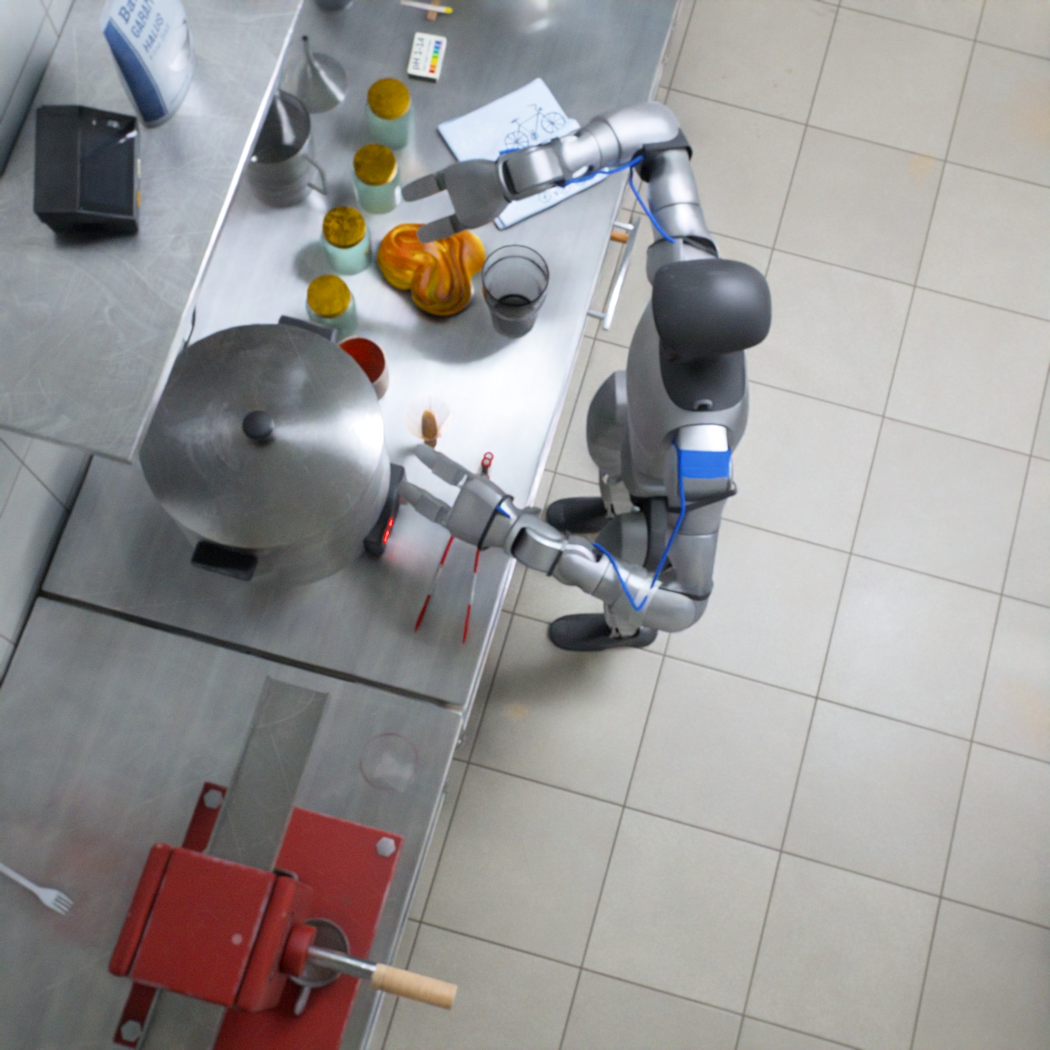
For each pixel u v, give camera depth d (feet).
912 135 10.791
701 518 6.232
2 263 5.425
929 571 9.917
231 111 5.630
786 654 9.723
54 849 6.662
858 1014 9.139
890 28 11.019
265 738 6.188
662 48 7.891
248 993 5.598
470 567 7.088
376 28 7.846
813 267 10.480
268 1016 6.467
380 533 6.861
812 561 9.901
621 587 6.407
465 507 6.480
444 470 6.532
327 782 6.788
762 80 10.861
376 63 7.792
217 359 6.447
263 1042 6.438
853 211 10.609
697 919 9.248
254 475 6.302
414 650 6.968
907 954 9.247
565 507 9.839
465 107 7.746
